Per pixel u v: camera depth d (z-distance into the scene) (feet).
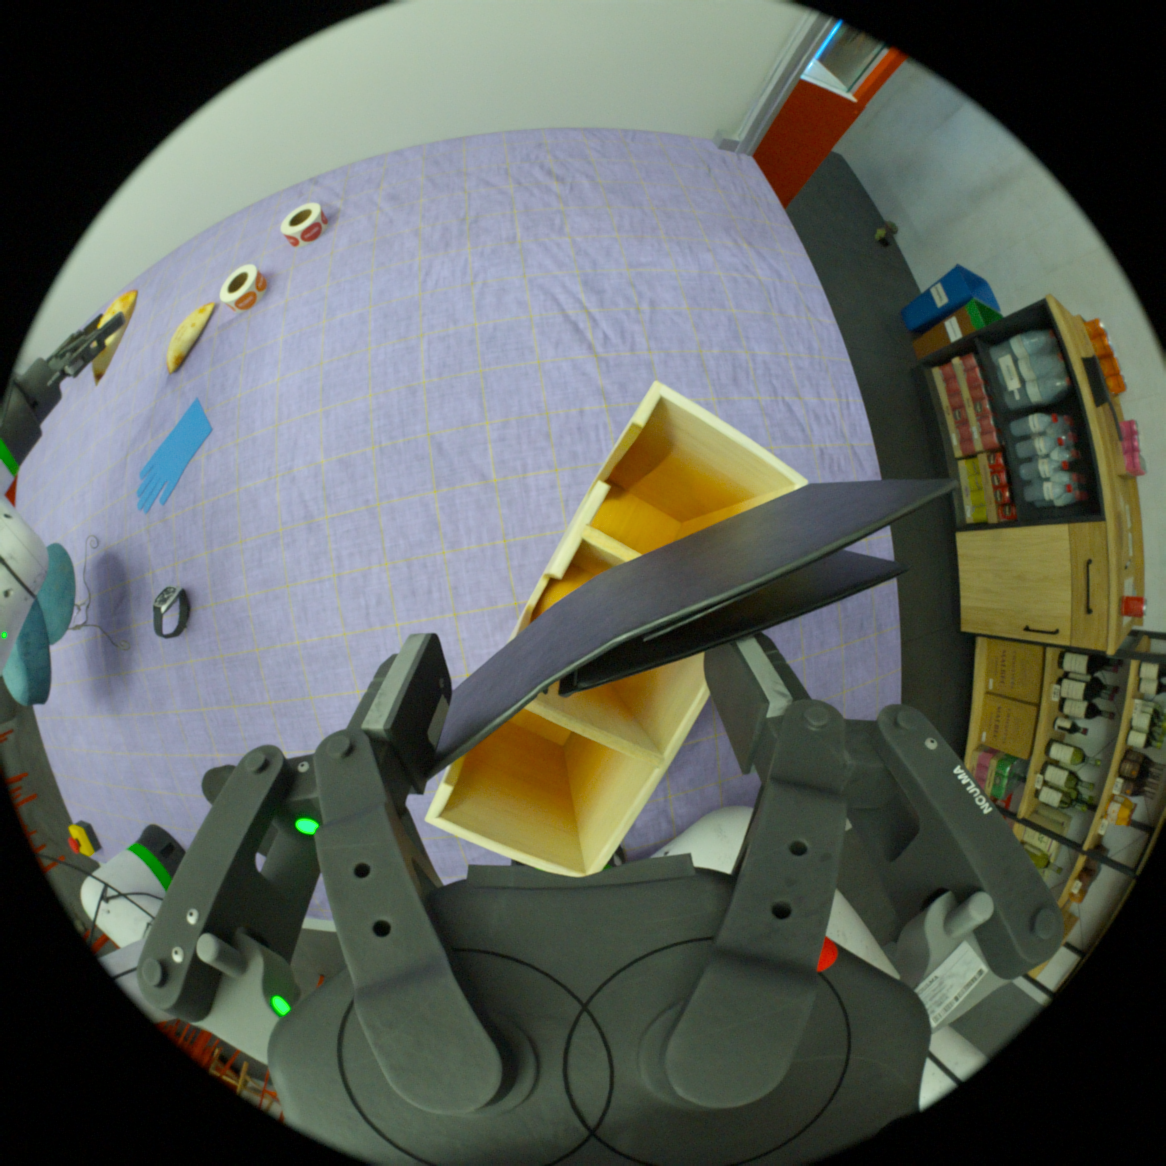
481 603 1.554
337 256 1.396
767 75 0.960
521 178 1.494
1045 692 3.023
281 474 1.424
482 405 1.529
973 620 4.046
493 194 1.482
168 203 0.796
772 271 1.677
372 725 0.239
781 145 1.871
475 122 1.332
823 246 4.245
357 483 1.475
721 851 0.979
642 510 1.577
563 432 1.573
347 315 1.428
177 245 1.159
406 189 1.416
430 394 1.500
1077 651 2.826
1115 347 1.525
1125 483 1.946
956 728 4.759
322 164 1.248
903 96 2.077
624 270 1.581
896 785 0.204
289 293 1.372
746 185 1.652
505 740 1.340
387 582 1.504
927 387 4.101
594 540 0.775
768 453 0.816
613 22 0.686
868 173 4.088
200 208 1.018
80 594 1.210
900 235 4.309
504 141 1.464
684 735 0.810
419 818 1.540
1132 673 1.703
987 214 2.441
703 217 1.622
